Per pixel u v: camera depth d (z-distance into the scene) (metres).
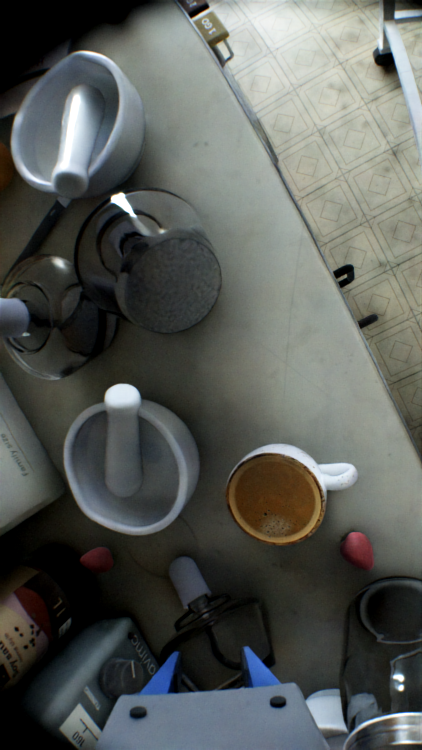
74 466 0.260
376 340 1.058
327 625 0.292
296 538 0.233
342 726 0.253
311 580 0.287
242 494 0.237
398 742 0.144
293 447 0.242
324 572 0.284
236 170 0.242
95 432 0.274
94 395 0.298
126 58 0.241
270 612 0.301
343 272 0.407
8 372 0.314
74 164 0.190
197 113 0.240
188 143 0.245
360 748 0.152
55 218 0.271
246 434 0.276
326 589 0.286
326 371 0.255
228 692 0.130
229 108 0.235
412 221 0.979
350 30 0.904
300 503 0.229
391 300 1.029
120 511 0.273
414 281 1.007
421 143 0.761
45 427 0.315
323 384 0.257
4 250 0.292
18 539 0.351
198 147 0.244
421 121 0.752
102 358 0.290
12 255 0.292
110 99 0.235
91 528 0.325
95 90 0.220
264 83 0.984
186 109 0.241
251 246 0.250
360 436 0.258
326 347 0.252
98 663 0.272
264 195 0.242
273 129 1.006
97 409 0.241
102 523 0.258
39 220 0.280
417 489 0.256
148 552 0.316
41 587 0.279
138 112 0.214
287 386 0.262
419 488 0.256
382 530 0.267
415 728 0.149
